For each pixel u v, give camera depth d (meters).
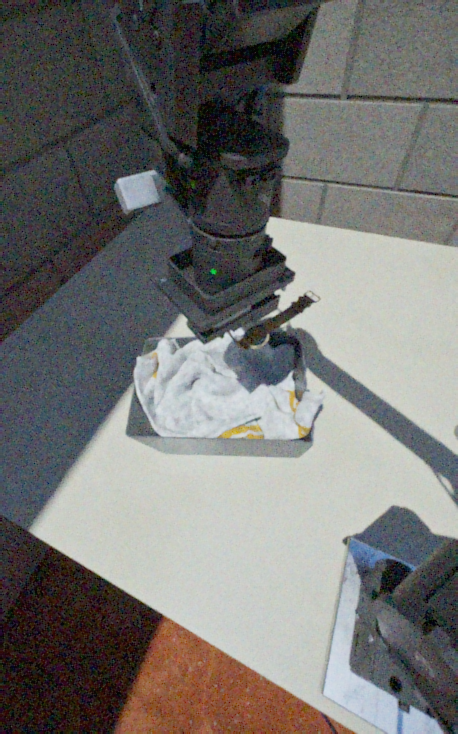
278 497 0.409
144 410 0.439
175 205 0.264
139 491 0.425
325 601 0.342
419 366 0.515
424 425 0.455
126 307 0.648
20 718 0.883
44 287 0.818
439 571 0.204
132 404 0.422
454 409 0.466
